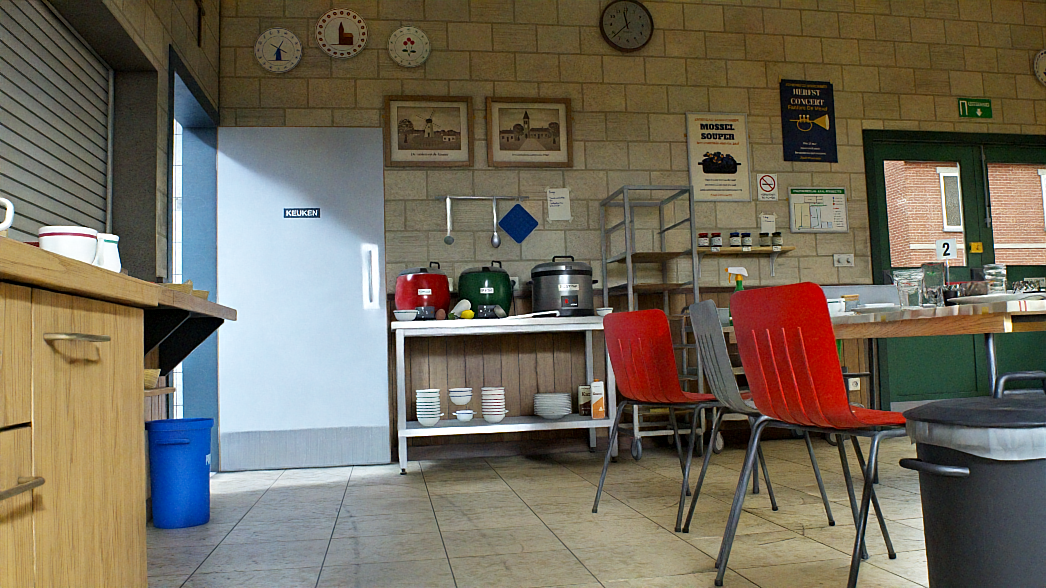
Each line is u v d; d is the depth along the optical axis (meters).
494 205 5.193
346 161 4.994
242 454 4.760
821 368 1.910
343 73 5.161
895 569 2.246
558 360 5.243
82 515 1.095
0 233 1.650
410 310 4.516
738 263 5.508
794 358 1.985
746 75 5.626
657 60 5.523
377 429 4.902
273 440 4.796
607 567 2.418
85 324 1.132
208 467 3.274
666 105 5.509
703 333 2.641
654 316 3.011
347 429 4.872
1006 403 1.258
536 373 5.224
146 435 3.335
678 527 2.846
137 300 1.300
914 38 5.881
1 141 2.571
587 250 5.338
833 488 3.551
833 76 5.742
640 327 3.079
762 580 2.212
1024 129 5.985
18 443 0.907
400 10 5.253
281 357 4.841
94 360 1.164
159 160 3.658
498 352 5.182
